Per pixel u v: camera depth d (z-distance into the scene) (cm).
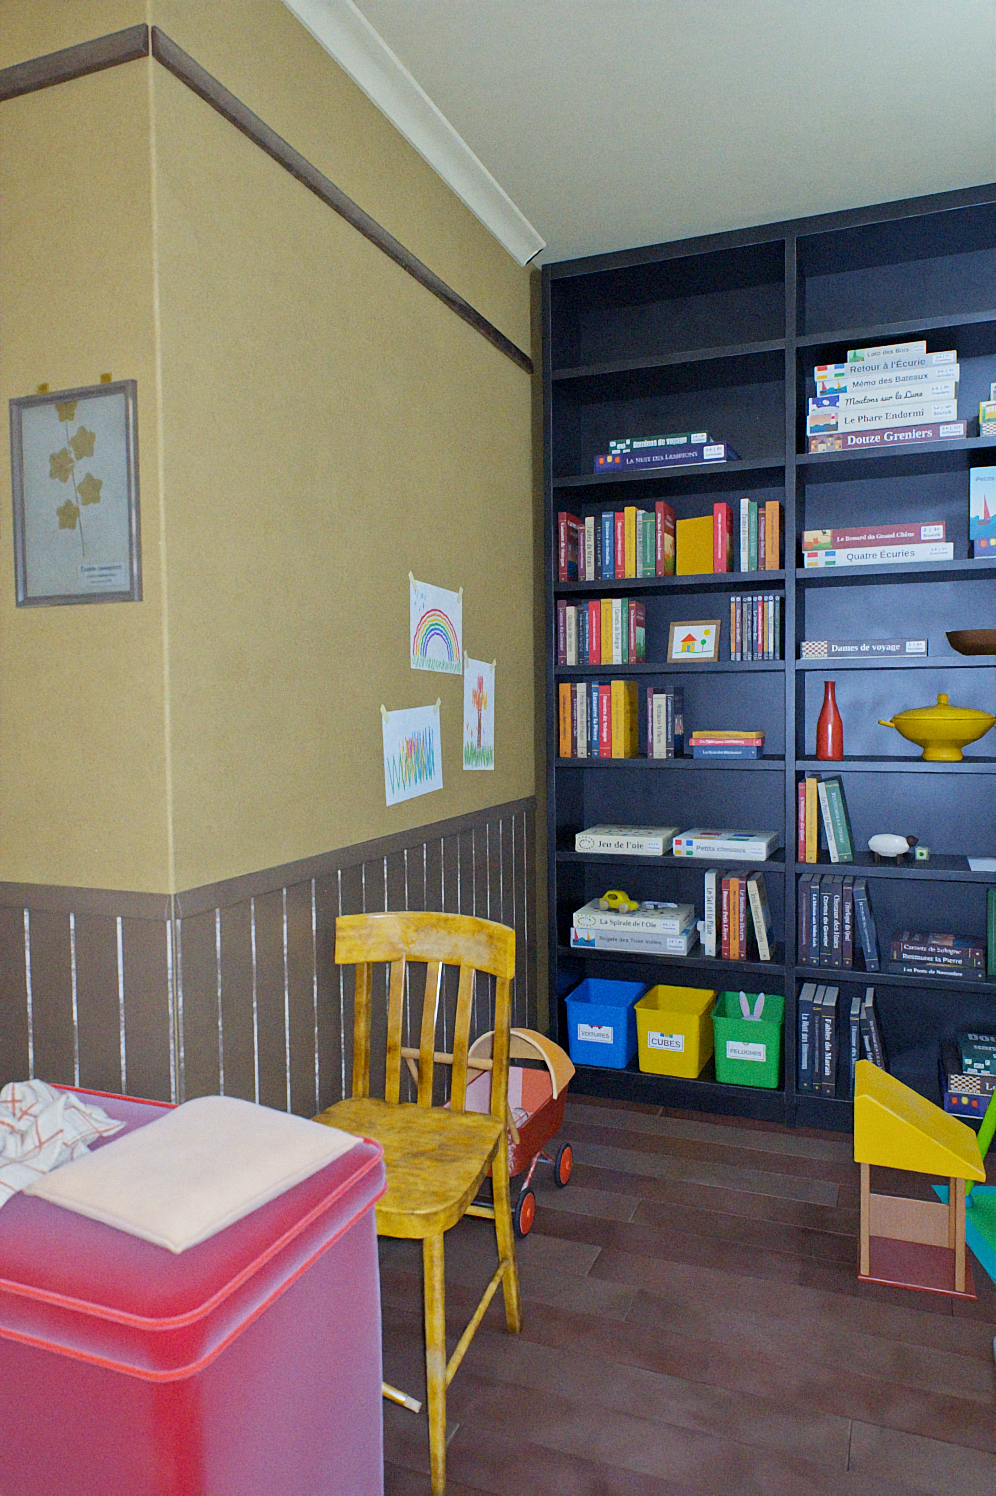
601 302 324.4
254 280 180.7
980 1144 236.8
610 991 337.9
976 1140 220.0
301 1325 118.9
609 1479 161.4
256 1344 110.7
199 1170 115.2
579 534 311.6
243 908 177.0
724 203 278.6
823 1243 230.0
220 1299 103.1
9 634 171.8
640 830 320.9
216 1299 102.7
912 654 273.7
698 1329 199.3
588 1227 238.1
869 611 304.9
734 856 295.2
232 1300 105.3
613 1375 186.1
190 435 164.8
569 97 228.4
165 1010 161.6
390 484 228.7
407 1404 161.0
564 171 260.6
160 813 161.5
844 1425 172.6
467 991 196.6
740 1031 296.1
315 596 199.9
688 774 327.6
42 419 166.2
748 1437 170.1
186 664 164.2
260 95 182.1
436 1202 159.3
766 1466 163.7
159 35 155.3
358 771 216.0
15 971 173.3
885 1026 308.5
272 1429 113.2
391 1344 195.8
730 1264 221.9
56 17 162.1
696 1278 216.8
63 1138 128.9
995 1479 160.4
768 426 313.4
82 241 162.2
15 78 163.4
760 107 233.2
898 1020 307.0
